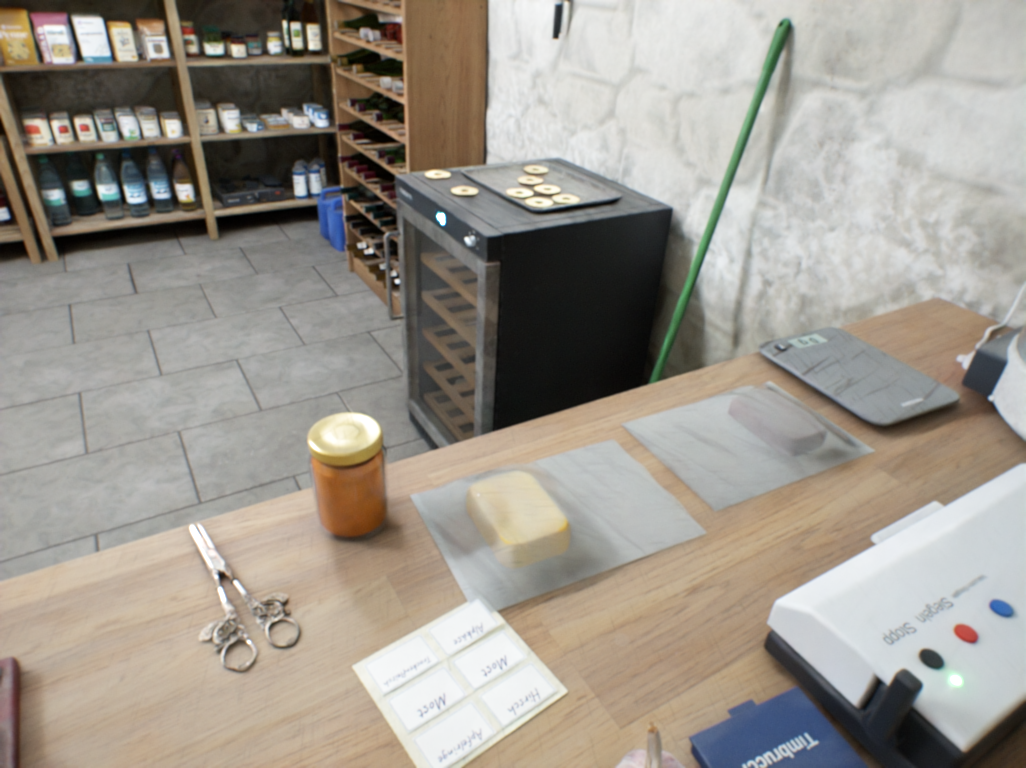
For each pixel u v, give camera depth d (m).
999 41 1.070
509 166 1.922
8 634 0.543
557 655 0.554
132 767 0.462
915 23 1.170
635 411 0.860
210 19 3.484
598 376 1.887
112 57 3.184
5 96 2.889
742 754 0.475
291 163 4.044
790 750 0.479
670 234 1.819
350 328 2.863
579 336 1.772
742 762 0.470
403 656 0.544
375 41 2.512
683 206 1.752
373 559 0.631
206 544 0.628
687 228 1.748
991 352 0.886
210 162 3.815
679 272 1.816
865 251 1.346
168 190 3.458
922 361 1.011
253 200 3.673
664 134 1.740
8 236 3.158
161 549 0.627
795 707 0.508
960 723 0.435
